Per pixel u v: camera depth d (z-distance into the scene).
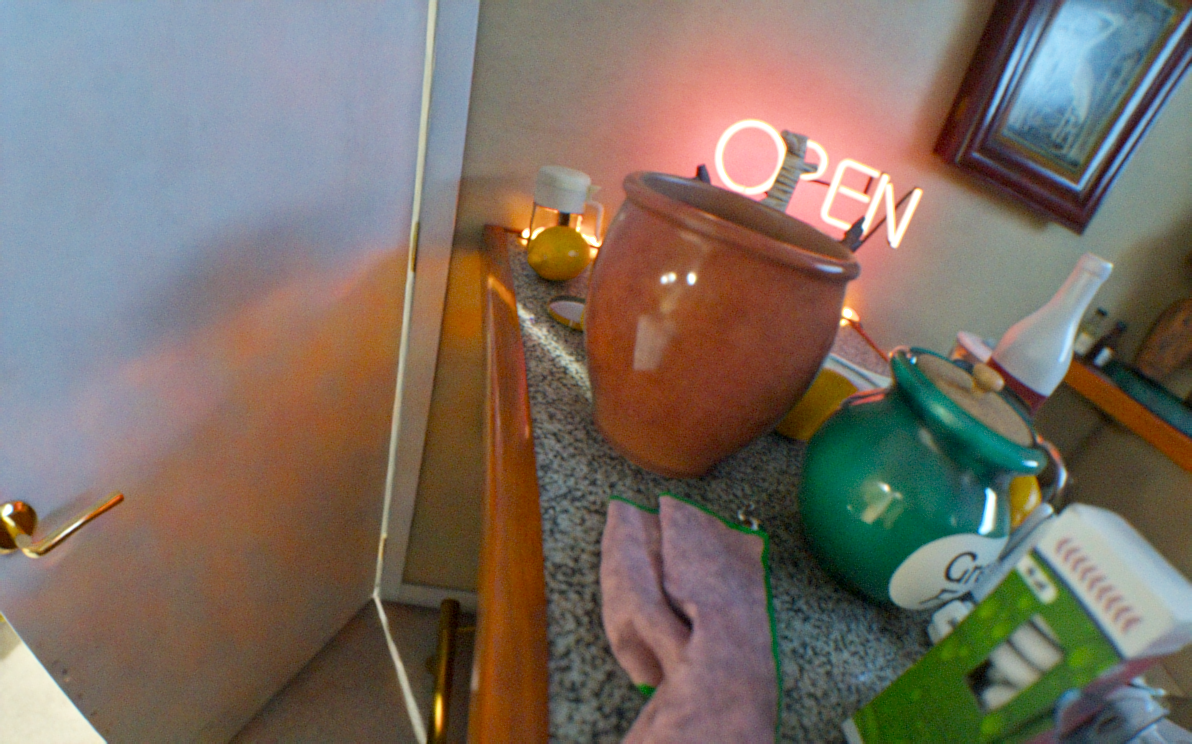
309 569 1.184
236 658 1.116
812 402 0.404
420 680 1.434
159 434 0.662
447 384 1.072
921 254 0.618
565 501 0.386
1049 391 0.327
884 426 0.272
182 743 1.106
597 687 0.286
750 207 0.344
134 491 0.674
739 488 0.403
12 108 0.332
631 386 0.360
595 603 0.325
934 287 0.645
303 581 1.189
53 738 1.280
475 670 0.339
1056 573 0.133
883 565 0.275
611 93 0.628
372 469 1.190
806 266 0.242
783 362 0.284
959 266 0.600
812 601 0.324
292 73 0.514
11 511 0.527
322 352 0.843
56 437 0.542
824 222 0.654
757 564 0.341
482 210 0.812
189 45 0.410
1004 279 0.574
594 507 0.382
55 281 0.452
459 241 0.859
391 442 1.199
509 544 0.352
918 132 0.494
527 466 0.405
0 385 0.460
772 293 0.262
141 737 0.963
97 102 0.383
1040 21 0.291
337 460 1.050
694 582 0.313
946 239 0.582
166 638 0.883
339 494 1.125
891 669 0.282
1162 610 0.089
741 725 0.233
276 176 0.587
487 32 0.607
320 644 1.459
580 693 0.284
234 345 0.687
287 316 0.737
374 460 1.176
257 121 0.521
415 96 0.682
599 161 0.708
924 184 0.542
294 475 0.956
